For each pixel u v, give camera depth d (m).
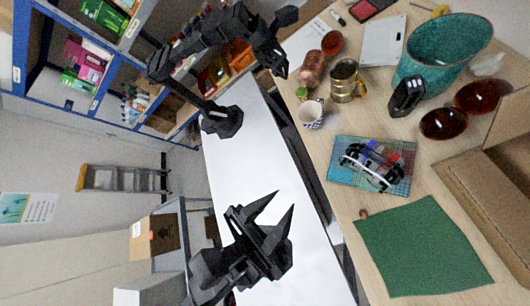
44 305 0.991
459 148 0.327
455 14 0.276
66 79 0.993
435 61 0.377
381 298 0.346
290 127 1.437
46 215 1.394
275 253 0.242
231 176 0.716
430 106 0.374
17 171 1.336
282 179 0.576
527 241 0.149
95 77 1.053
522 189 0.259
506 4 0.281
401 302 0.325
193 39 0.321
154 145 2.699
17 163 1.354
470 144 0.317
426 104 0.379
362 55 0.479
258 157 0.656
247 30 0.279
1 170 1.252
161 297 0.702
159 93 1.323
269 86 1.681
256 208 0.246
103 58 1.034
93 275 1.285
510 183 0.186
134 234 0.933
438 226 0.319
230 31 0.288
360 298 0.984
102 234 1.473
